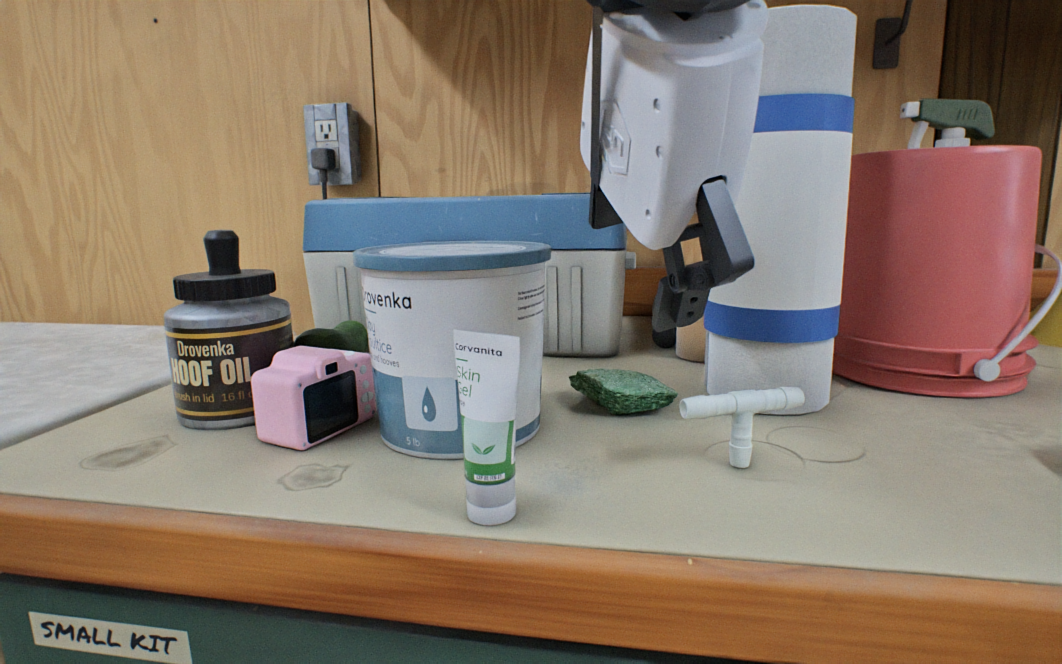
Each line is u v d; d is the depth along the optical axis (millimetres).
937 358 493
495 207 622
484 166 882
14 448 419
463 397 312
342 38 884
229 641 360
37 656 392
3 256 1066
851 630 258
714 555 282
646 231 298
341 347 535
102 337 831
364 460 393
